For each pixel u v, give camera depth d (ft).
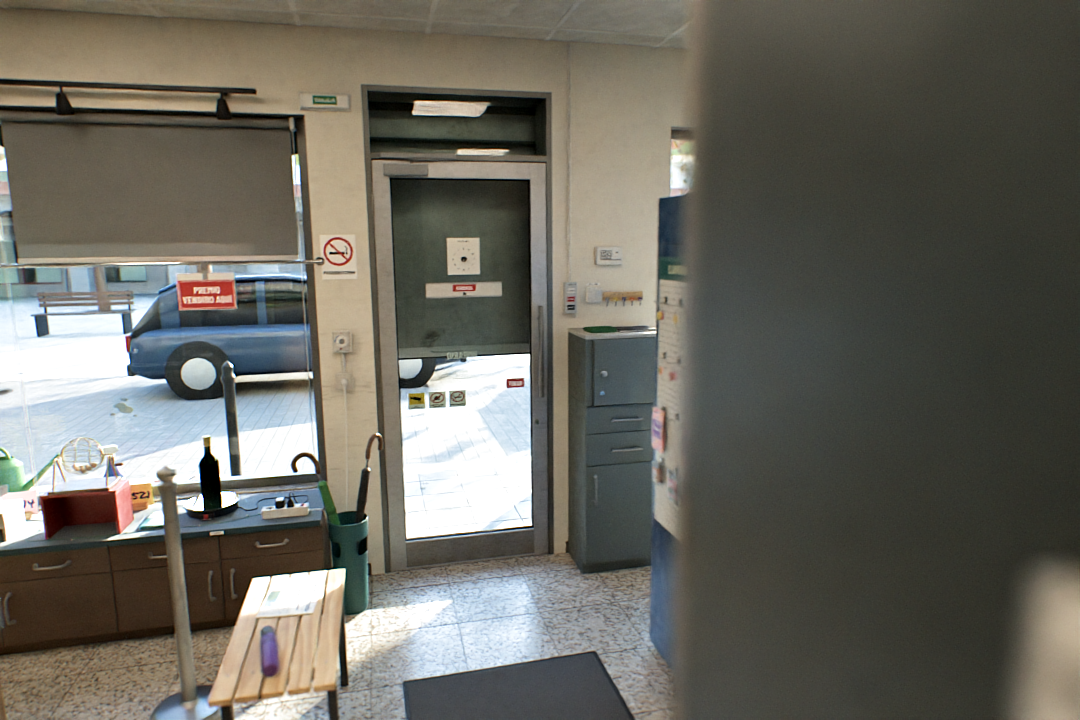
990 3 0.876
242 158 10.887
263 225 11.106
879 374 1.111
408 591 11.605
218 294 10.541
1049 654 0.824
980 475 0.922
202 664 9.618
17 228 10.320
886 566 1.113
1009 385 0.872
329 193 11.019
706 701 1.831
